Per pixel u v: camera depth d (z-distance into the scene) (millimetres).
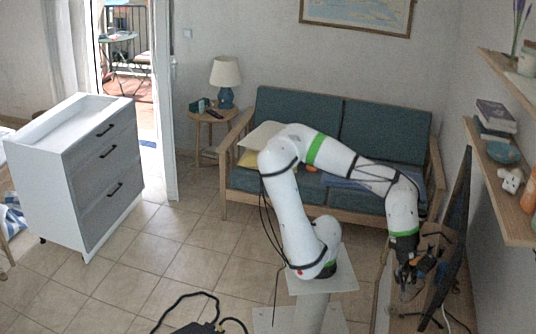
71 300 2071
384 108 2783
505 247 1269
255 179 2625
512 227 891
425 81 2763
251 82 3135
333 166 1381
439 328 1329
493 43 1732
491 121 1294
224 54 3083
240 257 2536
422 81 2770
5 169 2693
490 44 1783
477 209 1699
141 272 2349
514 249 1183
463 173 1469
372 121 2817
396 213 1198
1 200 2676
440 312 1403
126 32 4935
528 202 936
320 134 1421
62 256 2381
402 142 2789
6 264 2226
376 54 2776
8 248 2161
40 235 2370
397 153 2809
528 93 890
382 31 2670
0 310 1886
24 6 3341
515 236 859
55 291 2109
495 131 1359
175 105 3412
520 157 1171
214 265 2458
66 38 3264
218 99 3051
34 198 2199
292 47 2920
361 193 2502
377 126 2814
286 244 1384
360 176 1362
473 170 1873
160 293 2215
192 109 2971
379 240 2721
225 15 2931
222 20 2956
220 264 2469
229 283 2331
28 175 2115
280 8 2803
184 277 2347
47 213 2226
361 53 2803
